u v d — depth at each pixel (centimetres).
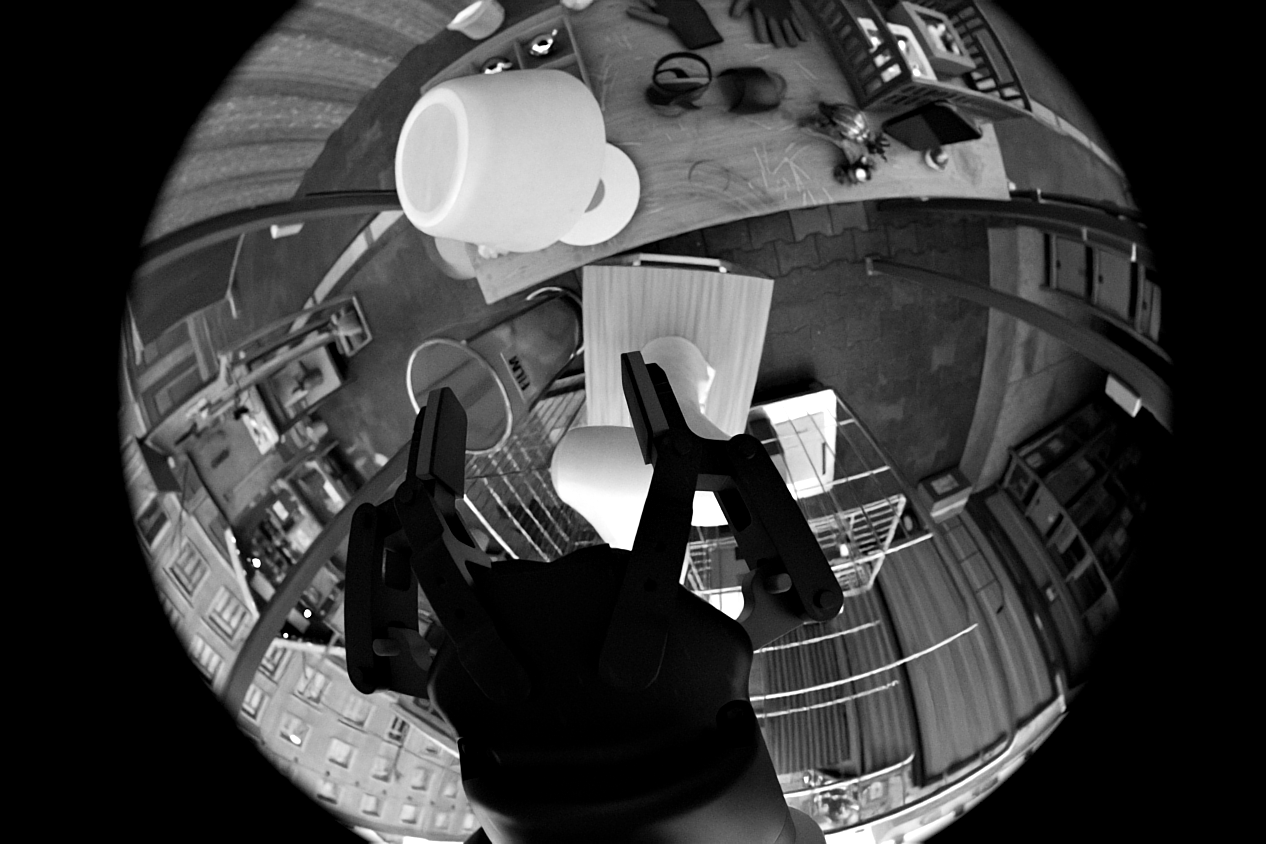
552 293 140.7
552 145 17.4
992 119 17.4
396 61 22.8
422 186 16.6
